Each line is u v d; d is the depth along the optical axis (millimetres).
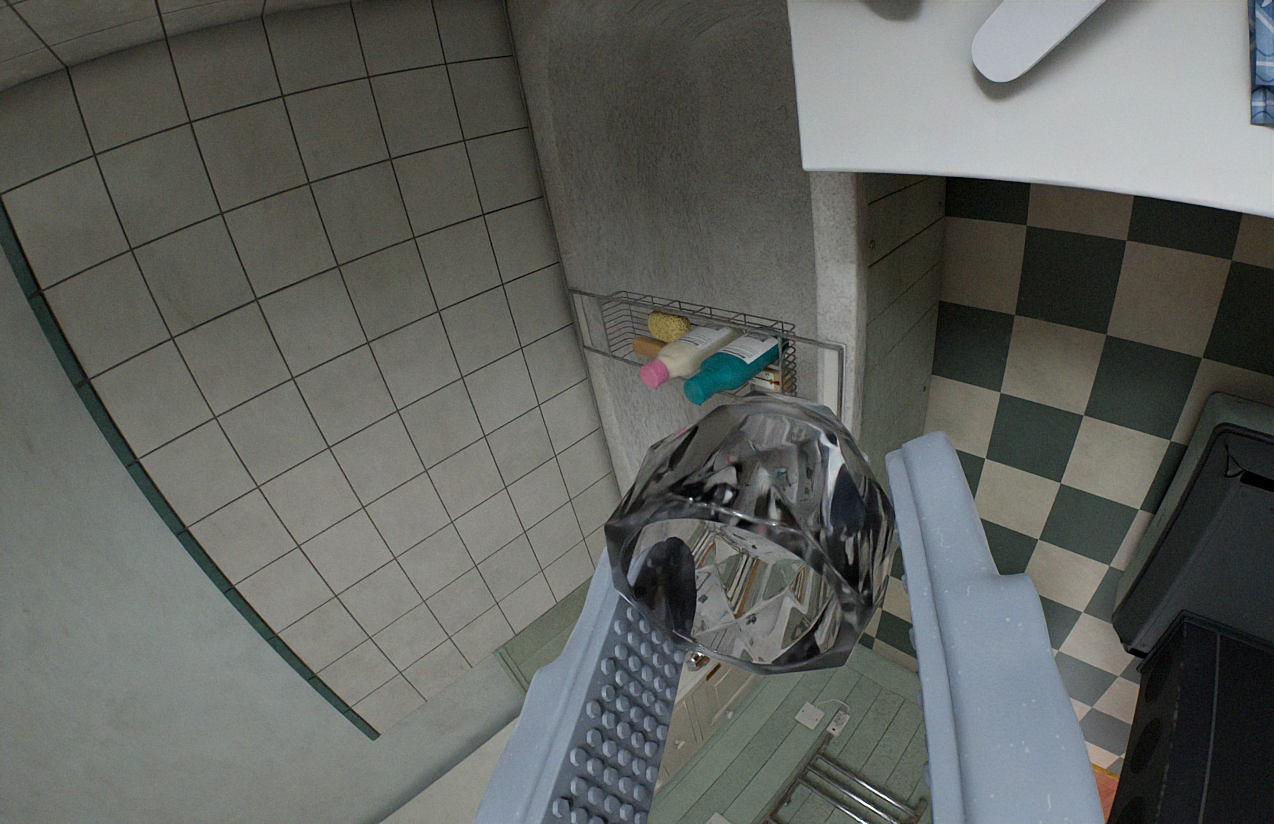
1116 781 1157
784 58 920
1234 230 579
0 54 283
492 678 1303
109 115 467
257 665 820
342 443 872
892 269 763
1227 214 578
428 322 941
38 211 431
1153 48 173
